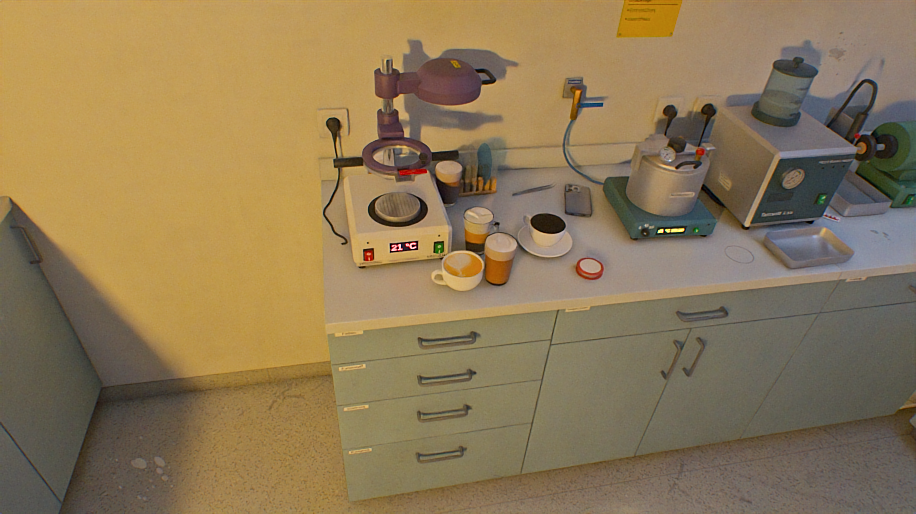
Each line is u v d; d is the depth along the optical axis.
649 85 1.733
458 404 1.563
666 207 1.531
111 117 1.480
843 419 2.090
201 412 2.102
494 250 1.307
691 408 1.824
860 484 2.029
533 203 1.669
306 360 2.192
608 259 1.489
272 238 1.812
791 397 1.908
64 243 1.679
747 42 1.707
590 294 1.382
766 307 1.563
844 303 1.624
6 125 1.441
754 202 1.562
